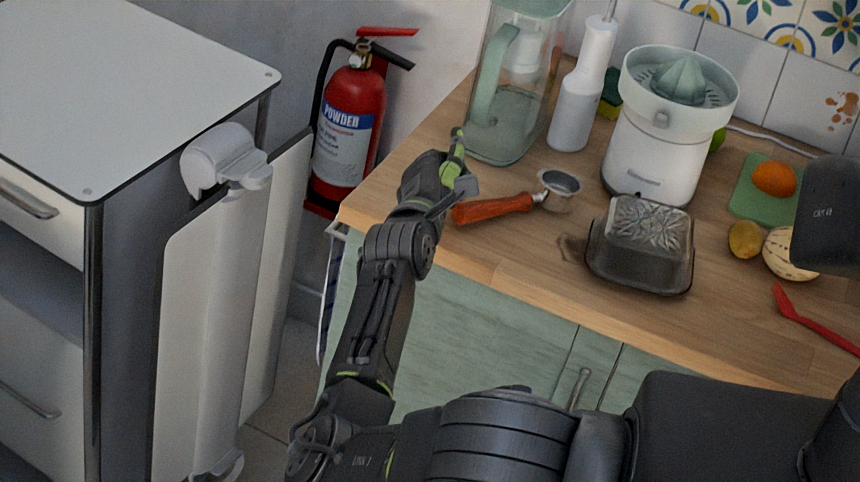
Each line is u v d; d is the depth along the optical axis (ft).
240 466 5.963
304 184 5.523
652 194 4.982
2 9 5.781
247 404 5.961
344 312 5.174
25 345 5.274
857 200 1.856
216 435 5.606
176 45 5.698
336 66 7.195
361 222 4.844
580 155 5.425
